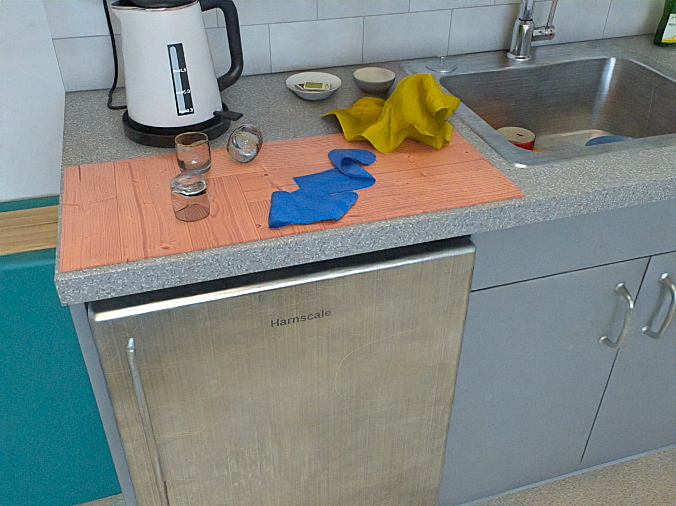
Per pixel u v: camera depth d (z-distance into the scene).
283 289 0.893
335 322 0.957
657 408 1.453
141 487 1.023
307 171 1.004
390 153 1.057
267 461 1.083
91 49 1.229
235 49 1.132
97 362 0.915
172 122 1.056
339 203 0.905
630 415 1.435
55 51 1.213
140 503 1.045
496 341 1.158
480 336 1.138
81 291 0.798
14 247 1.200
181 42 1.007
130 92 1.055
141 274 0.811
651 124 1.411
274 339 0.939
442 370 1.093
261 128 1.138
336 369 1.013
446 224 0.919
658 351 1.331
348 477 1.177
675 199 1.096
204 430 0.997
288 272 0.903
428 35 1.421
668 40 1.496
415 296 0.979
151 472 1.011
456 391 1.202
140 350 0.875
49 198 1.343
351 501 1.221
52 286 1.207
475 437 1.302
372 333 0.994
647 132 1.423
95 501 1.562
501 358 1.189
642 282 1.193
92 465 1.488
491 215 0.936
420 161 1.035
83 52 1.228
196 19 1.018
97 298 0.811
